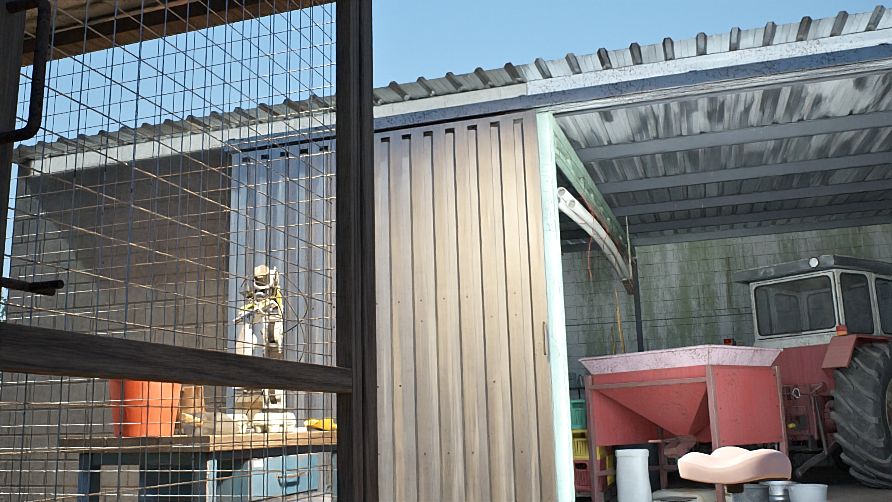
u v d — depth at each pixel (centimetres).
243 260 591.7
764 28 496.0
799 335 889.2
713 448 638.0
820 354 863.6
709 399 645.6
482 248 539.9
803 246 1239.1
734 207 1097.0
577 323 1323.8
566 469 512.7
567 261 1348.1
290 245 584.8
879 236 1208.3
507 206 540.0
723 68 511.6
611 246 915.9
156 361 98.1
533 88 567.8
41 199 686.5
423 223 556.2
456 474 514.4
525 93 568.6
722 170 860.9
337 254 158.4
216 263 620.2
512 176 542.9
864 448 776.3
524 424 509.6
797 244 1242.3
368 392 157.8
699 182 866.3
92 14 195.3
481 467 510.4
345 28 167.6
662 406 708.7
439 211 554.3
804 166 836.1
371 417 158.1
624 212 1032.1
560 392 522.9
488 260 537.0
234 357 114.7
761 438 677.3
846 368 809.8
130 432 256.2
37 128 76.6
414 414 530.3
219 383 110.7
